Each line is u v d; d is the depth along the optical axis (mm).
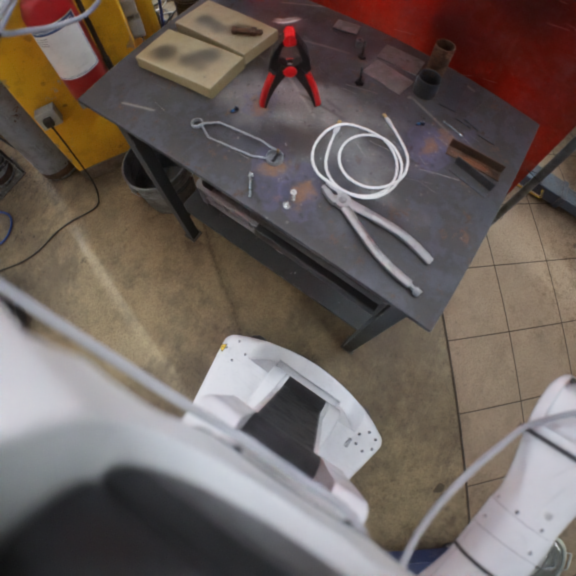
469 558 271
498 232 1557
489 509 296
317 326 1444
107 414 80
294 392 839
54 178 1570
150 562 70
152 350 1411
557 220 1583
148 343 1418
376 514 1262
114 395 104
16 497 55
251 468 166
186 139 673
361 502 319
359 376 1396
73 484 77
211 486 126
